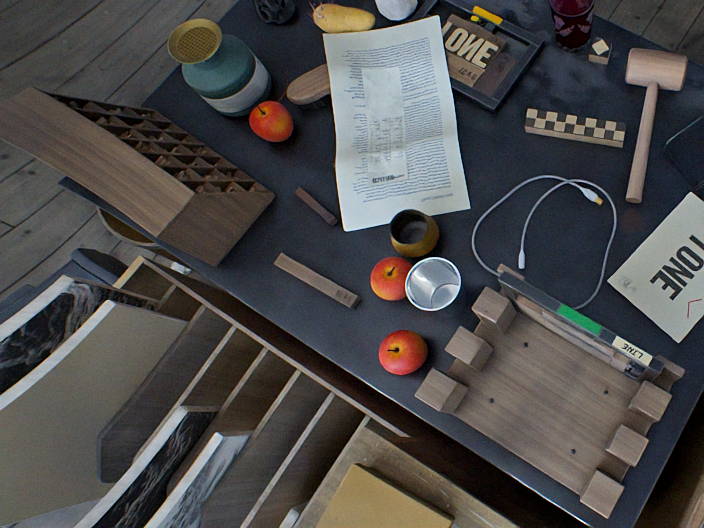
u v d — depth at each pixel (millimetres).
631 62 961
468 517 805
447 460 1059
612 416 832
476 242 926
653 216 940
